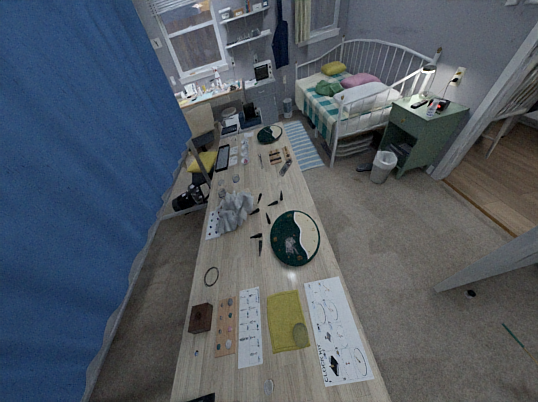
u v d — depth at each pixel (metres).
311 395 0.419
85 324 0.430
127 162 0.631
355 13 2.412
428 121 1.304
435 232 1.330
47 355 0.353
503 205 1.353
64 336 0.379
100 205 0.504
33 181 0.379
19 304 0.330
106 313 0.484
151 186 0.741
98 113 0.567
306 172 2.121
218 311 0.580
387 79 2.036
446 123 1.357
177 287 1.493
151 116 0.859
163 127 0.927
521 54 1.000
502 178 1.505
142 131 0.747
